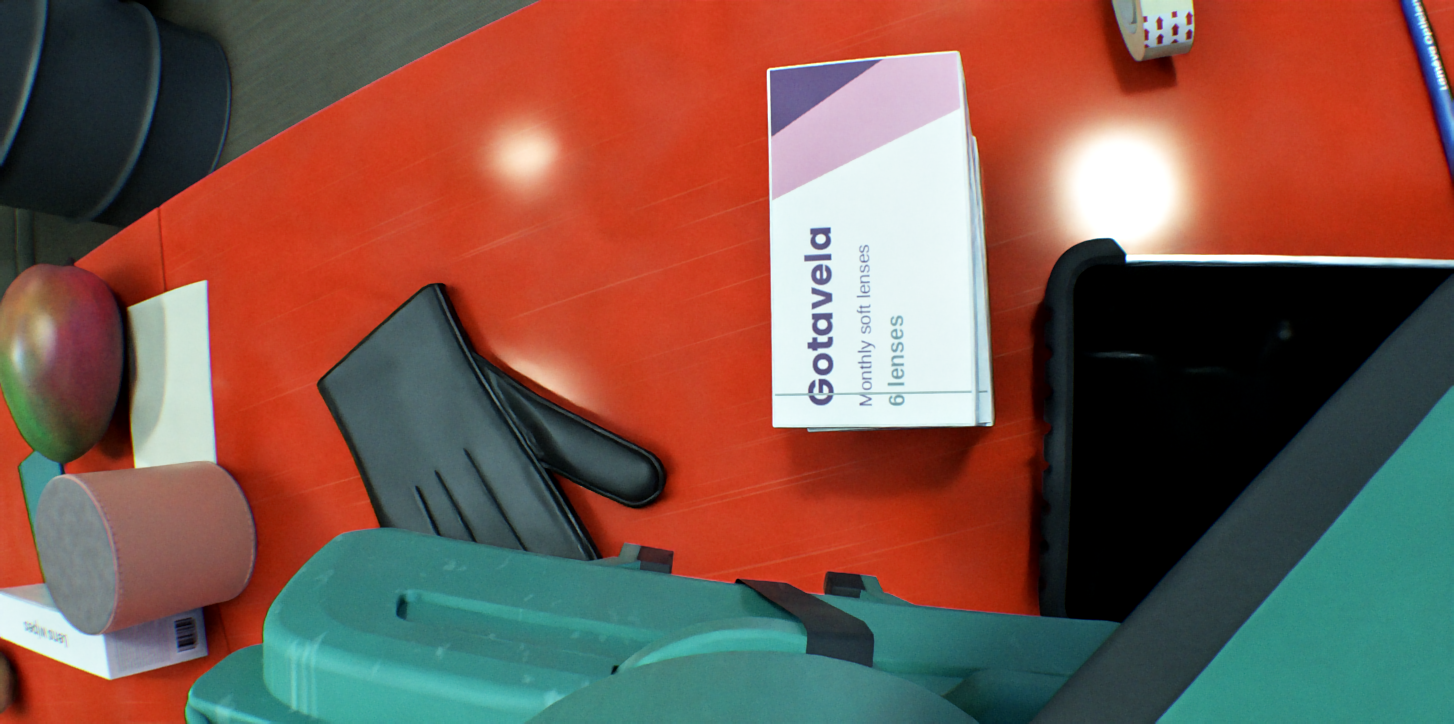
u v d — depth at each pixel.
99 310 0.451
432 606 0.174
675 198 0.380
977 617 0.202
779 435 0.362
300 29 1.623
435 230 0.418
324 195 0.442
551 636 0.170
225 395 0.461
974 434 0.338
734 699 0.095
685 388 0.375
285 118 1.620
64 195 1.415
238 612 0.455
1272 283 0.272
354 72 1.567
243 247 0.461
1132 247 0.321
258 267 0.456
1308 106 0.298
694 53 0.380
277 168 0.455
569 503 0.384
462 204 0.414
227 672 0.149
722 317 0.371
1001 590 0.332
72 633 0.403
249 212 0.461
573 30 0.399
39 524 0.375
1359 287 0.261
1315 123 0.297
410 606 0.172
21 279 0.435
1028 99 0.335
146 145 1.497
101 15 1.356
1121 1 0.310
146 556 0.373
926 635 0.189
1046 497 0.295
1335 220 0.295
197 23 1.740
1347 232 0.293
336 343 0.435
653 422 0.379
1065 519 0.291
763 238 0.367
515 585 0.187
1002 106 0.338
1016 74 0.337
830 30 0.361
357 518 0.427
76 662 0.402
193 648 0.453
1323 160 0.296
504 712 0.140
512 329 0.402
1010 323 0.335
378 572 0.180
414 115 0.425
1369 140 0.290
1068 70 0.330
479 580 0.186
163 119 1.514
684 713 0.093
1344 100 0.293
